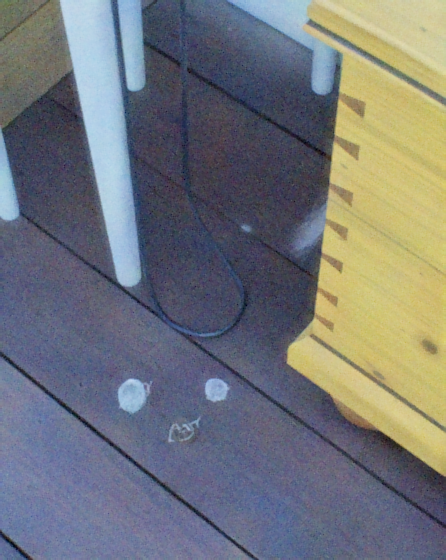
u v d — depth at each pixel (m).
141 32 1.279
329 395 1.143
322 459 1.108
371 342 0.956
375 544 1.062
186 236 1.245
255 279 1.215
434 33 0.641
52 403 1.142
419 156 0.728
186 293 1.207
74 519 1.078
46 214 1.263
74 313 1.197
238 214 1.260
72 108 1.343
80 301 1.204
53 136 1.321
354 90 0.726
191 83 1.360
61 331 1.186
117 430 1.126
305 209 1.262
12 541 1.068
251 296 1.204
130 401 1.128
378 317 0.917
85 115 0.970
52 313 1.197
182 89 1.003
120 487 1.094
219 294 1.206
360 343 0.971
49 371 1.161
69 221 1.257
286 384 1.150
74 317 1.194
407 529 1.069
